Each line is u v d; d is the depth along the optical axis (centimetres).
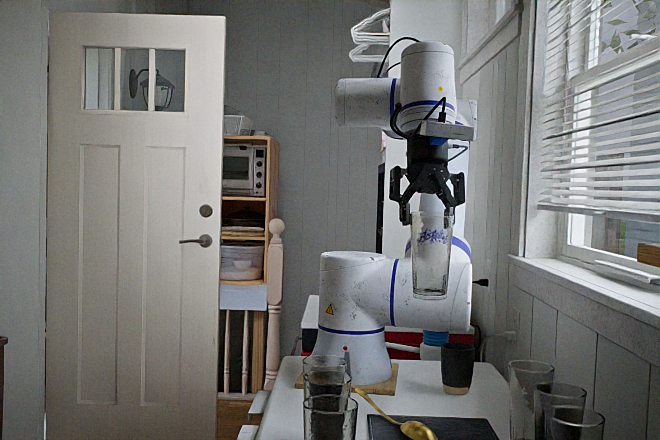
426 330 195.1
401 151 283.0
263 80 560.0
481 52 238.1
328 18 556.6
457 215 159.7
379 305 145.5
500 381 156.7
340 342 147.5
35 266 294.0
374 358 148.2
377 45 557.3
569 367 141.0
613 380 118.4
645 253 60.9
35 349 296.6
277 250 389.8
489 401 141.5
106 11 370.6
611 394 119.1
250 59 559.2
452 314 142.2
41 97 293.7
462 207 163.0
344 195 564.2
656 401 102.3
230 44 558.7
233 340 571.9
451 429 122.9
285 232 566.5
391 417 128.3
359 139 561.6
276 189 461.9
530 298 171.3
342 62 558.4
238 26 557.9
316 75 559.2
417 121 116.3
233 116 408.5
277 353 394.7
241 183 440.3
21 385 284.5
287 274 568.4
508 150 199.0
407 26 280.2
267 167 414.8
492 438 119.2
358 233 565.8
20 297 281.1
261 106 561.1
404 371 162.7
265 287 408.4
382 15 302.1
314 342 218.0
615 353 118.0
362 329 147.4
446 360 144.6
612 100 131.8
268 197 415.8
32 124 286.9
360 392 133.4
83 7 338.2
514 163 191.5
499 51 211.9
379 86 131.7
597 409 125.2
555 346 150.7
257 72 559.9
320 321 151.9
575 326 138.2
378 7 555.7
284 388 146.0
